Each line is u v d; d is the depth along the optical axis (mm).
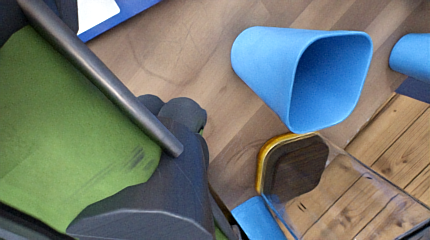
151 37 180
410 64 284
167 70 197
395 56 299
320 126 159
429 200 654
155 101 82
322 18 238
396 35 298
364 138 856
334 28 250
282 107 141
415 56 277
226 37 205
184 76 206
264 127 276
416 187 687
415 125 769
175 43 189
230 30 203
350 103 165
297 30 154
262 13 208
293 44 131
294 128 152
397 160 753
